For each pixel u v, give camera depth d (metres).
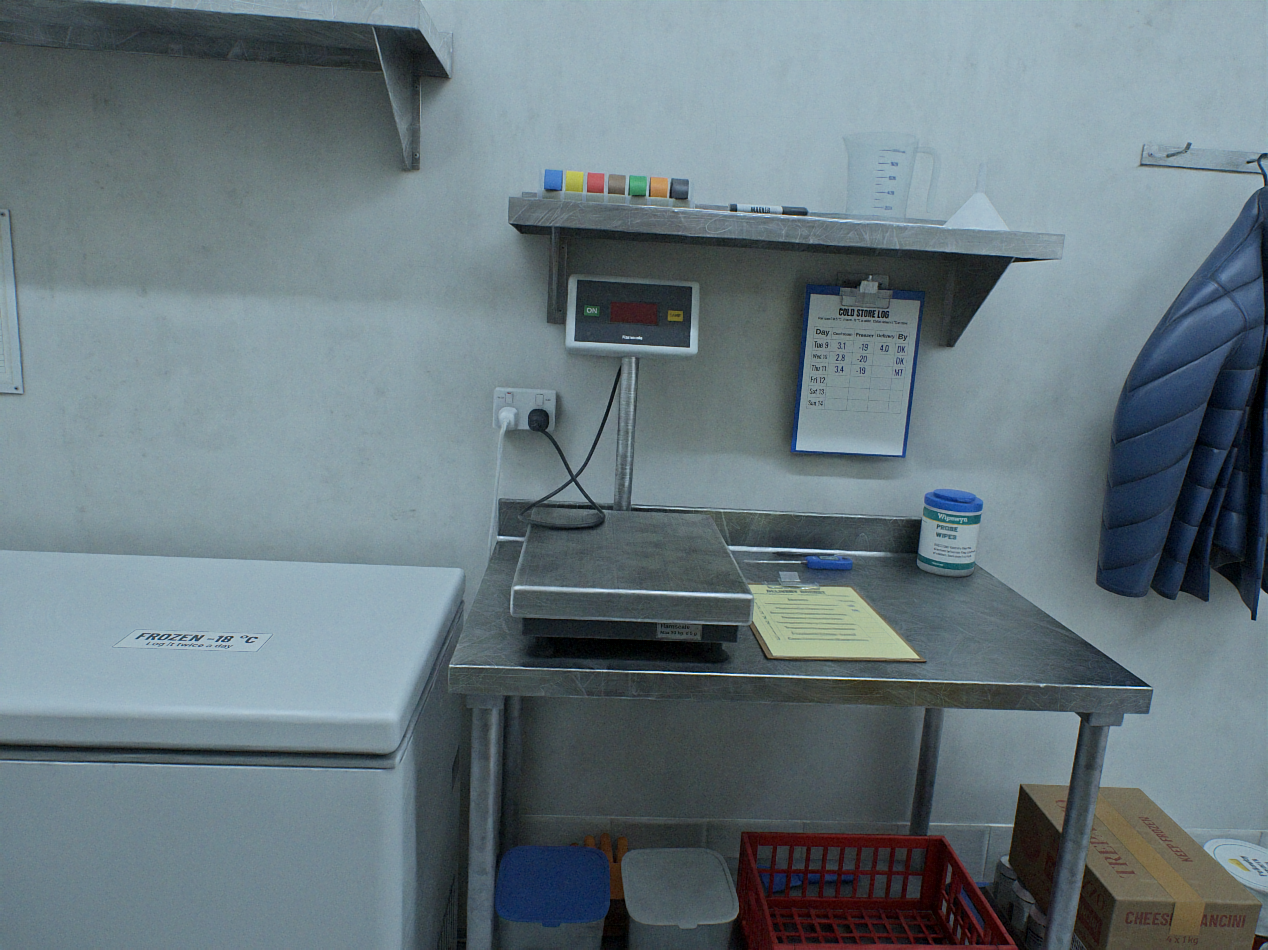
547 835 1.840
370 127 1.551
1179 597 1.821
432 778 1.346
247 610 1.358
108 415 1.624
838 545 1.722
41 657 1.154
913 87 1.589
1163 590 1.693
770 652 1.209
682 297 1.500
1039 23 1.580
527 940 1.574
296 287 1.597
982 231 1.398
